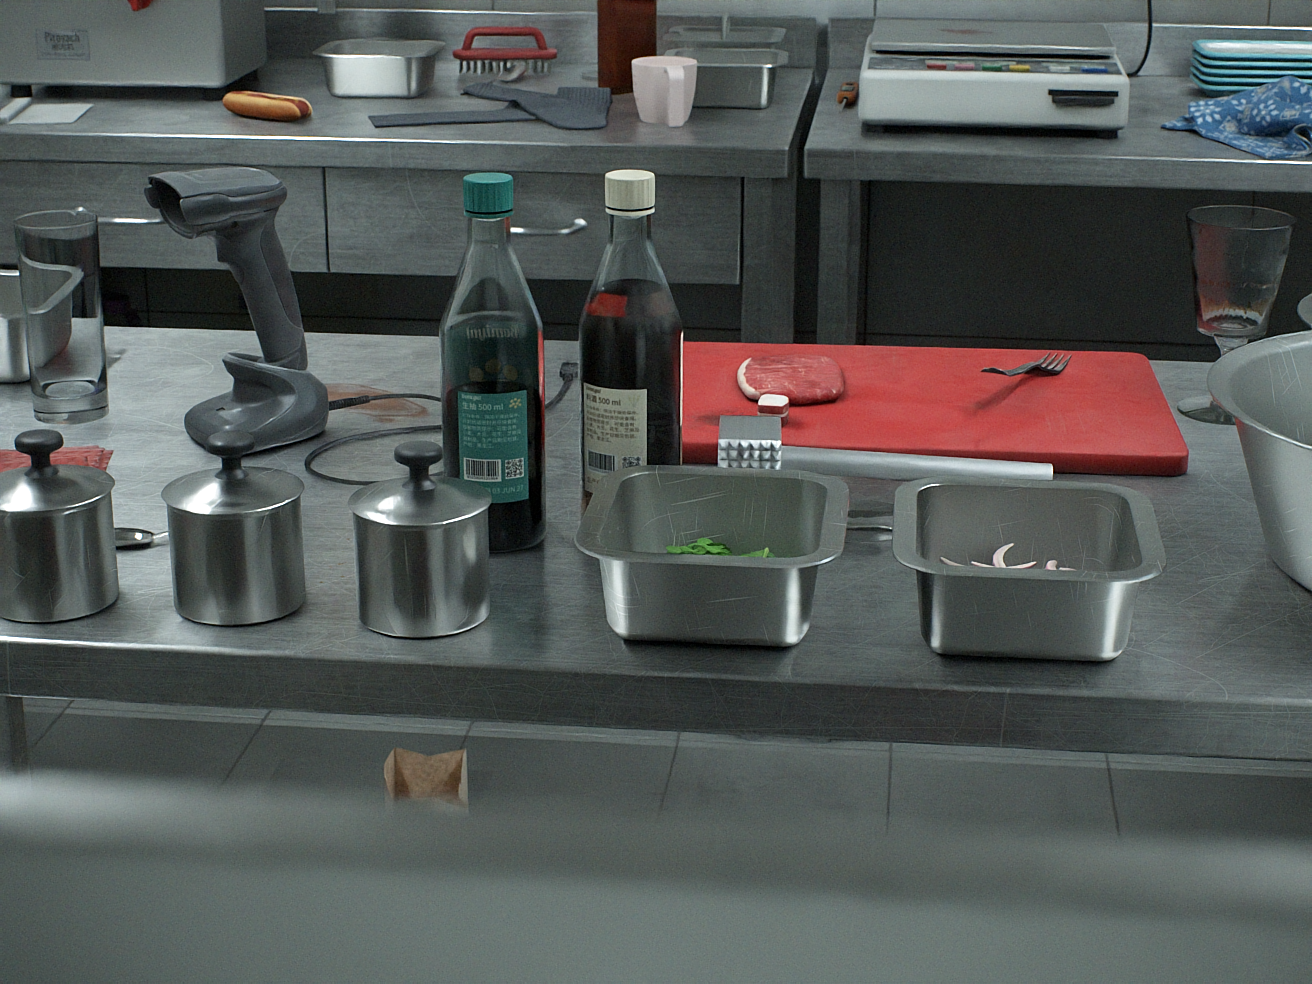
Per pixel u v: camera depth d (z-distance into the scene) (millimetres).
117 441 1759
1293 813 3012
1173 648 1378
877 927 155
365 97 3272
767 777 3116
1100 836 2954
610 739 3230
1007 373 1763
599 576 1490
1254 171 2853
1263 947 152
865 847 160
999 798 3057
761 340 3027
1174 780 3107
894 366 1893
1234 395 1523
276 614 1415
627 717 1358
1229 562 1515
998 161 2886
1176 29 3452
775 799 3054
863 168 2909
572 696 1357
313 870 159
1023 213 3599
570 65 3562
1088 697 1319
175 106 3208
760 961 156
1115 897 154
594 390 1505
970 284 3646
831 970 155
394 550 1371
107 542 1426
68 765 3144
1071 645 1343
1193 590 1468
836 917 155
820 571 1499
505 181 1465
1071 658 1351
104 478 1436
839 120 3101
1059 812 3018
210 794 167
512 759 3167
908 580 1484
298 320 1754
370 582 1389
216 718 3292
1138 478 1679
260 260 1713
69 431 1783
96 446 1731
